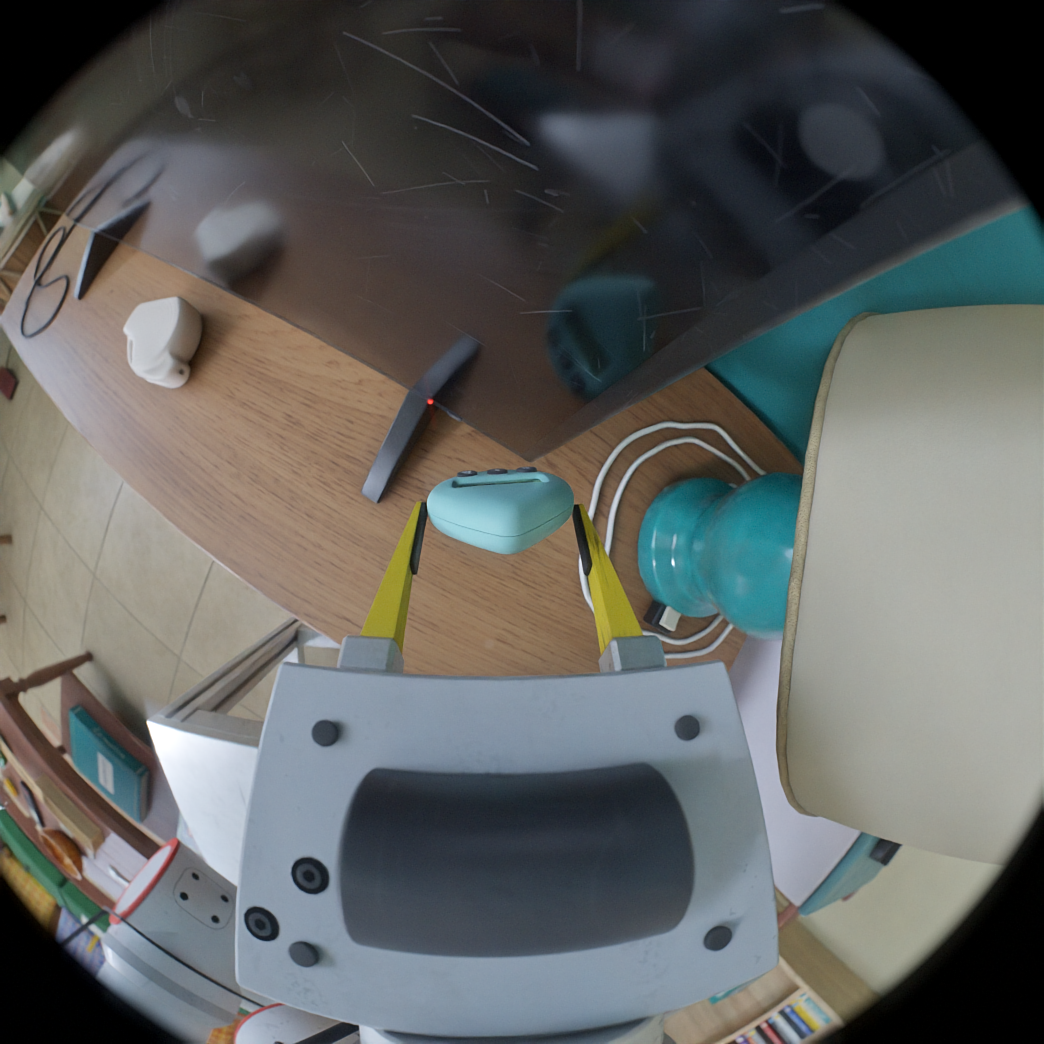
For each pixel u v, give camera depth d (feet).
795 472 1.196
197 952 0.224
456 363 0.525
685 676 0.255
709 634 1.126
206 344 0.868
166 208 0.342
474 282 0.310
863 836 0.496
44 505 1.977
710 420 1.124
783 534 0.587
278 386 0.914
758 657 1.422
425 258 0.304
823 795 0.249
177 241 0.484
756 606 0.637
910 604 0.179
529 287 0.281
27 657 1.820
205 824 0.800
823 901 0.452
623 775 0.184
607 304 0.252
